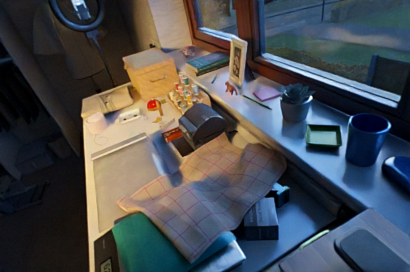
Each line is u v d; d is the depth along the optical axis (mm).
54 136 2633
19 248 1770
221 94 955
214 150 834
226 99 914
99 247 594
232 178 700
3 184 2075
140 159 792
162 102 1234
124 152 843
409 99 530
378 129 524
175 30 1552
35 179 2423
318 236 448
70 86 2774
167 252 475
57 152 2564
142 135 896
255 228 525
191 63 1194
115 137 1047
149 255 478
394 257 309
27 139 2838
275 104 819
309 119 715
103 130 1113
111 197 691
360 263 311
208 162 775
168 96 1236
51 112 2297
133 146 863
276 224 514
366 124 540
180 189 610
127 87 1512
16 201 2204
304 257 372
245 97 894
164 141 952
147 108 1177
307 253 376
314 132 654
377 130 527
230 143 855
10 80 2231
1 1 2196
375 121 524
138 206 594
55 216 1961
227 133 838
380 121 514
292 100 687
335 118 695
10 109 2445
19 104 2376
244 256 488
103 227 659
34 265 1632
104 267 545
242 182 646
